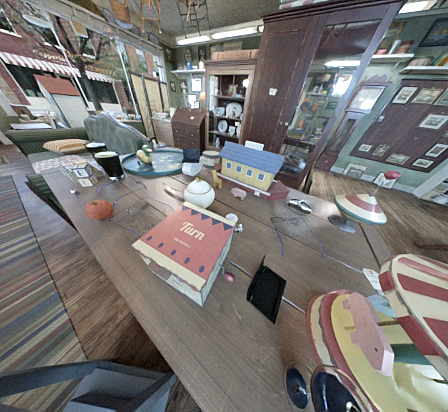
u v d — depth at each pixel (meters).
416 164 2.633
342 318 0.196
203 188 0.391
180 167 0.736
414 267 0.134
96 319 0.675
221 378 0.171
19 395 0.472
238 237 0.378
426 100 2.211
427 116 2.278
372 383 0.146
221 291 0.258
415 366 0.161
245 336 0.208
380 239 0.439
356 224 0.495
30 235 1.005
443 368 0.086
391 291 0.125
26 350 0.559
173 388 0.534
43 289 0.743
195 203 0.387
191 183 0.400
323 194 2.264
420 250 1.393
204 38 2.724
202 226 0.238
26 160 2.034
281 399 0.162
